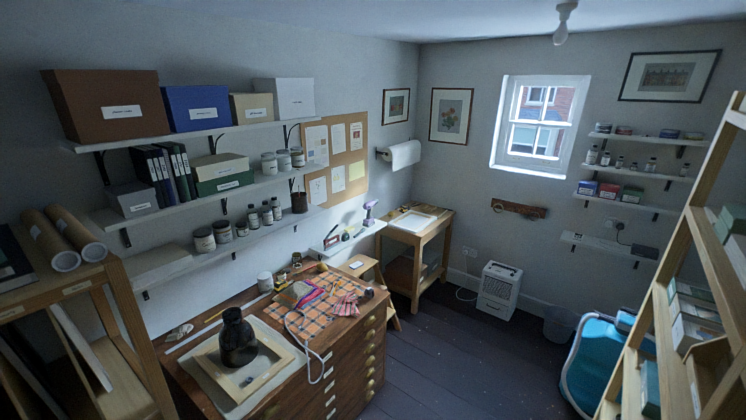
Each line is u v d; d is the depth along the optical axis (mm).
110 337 1440
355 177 2656
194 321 1755
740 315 680
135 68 1330
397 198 3323
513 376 2441
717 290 778
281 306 1865
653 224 2310
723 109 1929
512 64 2537
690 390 901
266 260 2139
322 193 2387
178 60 1446
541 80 2559
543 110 2684
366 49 2401
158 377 1104
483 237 3166
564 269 2789
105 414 1117
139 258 1459
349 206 2712
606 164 2308
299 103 1776
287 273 2175
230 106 1516
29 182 1167
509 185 2850
